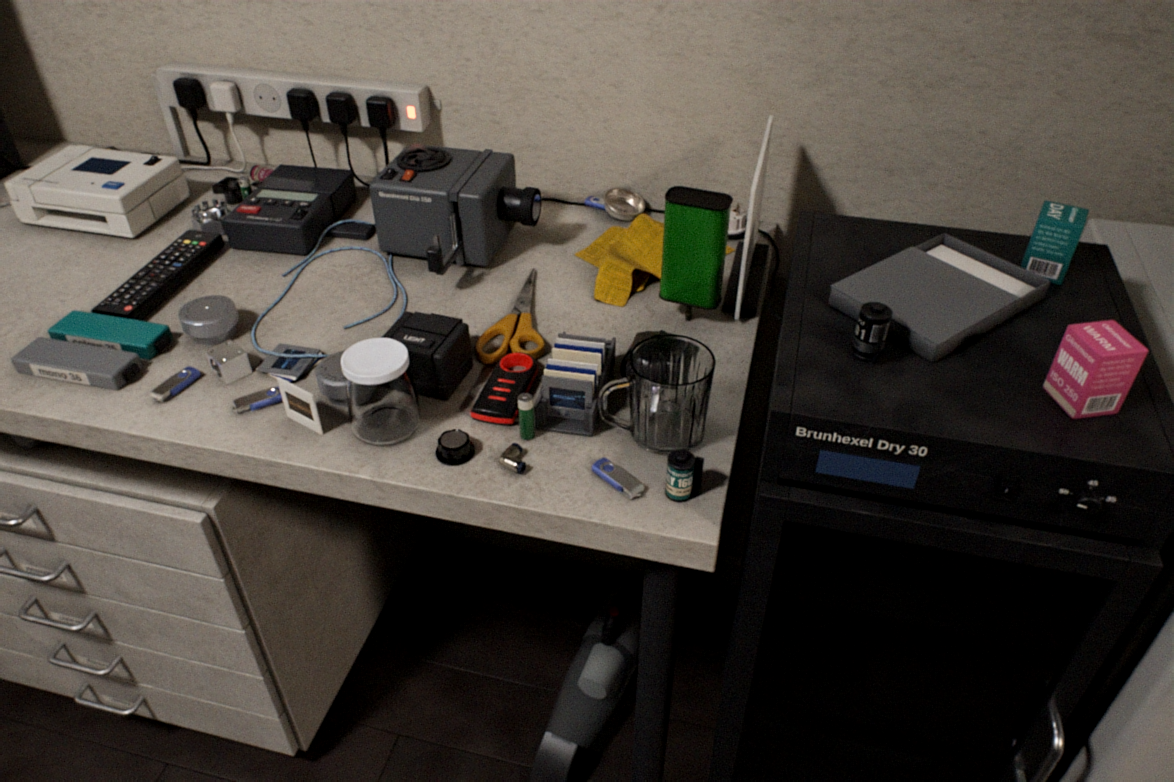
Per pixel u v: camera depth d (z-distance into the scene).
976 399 0.683
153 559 1.111
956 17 0.997
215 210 1.197
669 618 0.886
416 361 0.883
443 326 0.910
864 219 0.913
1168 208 1.063
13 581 1.247
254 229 1.125
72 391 0.922
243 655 1.206
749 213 0.921
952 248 0.851
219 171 1.341
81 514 1.090
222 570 1.094
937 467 0.668
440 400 0.907
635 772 1.091
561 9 1.104
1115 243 1.011
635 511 0.783
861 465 0.685
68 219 1.197
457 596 1.677
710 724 1.468
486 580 1.707
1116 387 0.649
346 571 1.422
